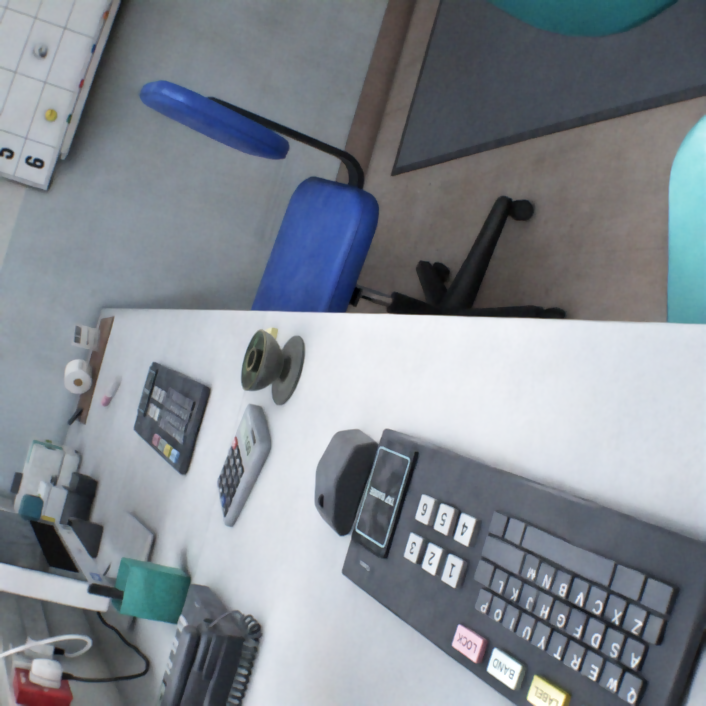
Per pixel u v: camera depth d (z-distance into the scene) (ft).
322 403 3.596
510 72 8.134
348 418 3.346
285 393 3.939
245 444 4.084
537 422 2.327
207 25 9.819
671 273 3.147
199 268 9.960
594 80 6.876
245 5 9.972
